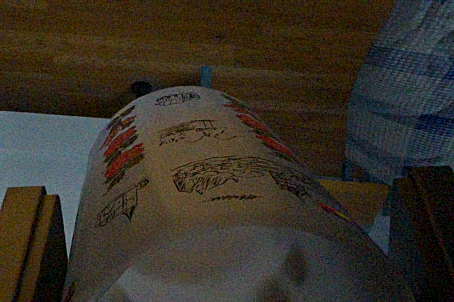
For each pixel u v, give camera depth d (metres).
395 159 0.314
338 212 0.125
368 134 0.307
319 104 1.983
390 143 0.306
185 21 1.768
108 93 2.020
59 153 1.868
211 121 0.150
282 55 1.837
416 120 0.288
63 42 1.865
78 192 1.847
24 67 1.959
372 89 0.278
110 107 2.070
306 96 1.960
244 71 1.898
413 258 0.129
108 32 1.821
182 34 1.805
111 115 2.101
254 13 1.727
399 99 0.279
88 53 1.891
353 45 1.787
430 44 0.250
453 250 0.121
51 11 1.778
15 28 1.837
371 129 0.303
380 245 2.220
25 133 1.878
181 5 1.726
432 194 0.133
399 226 0.138
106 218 0.133
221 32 1.788
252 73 1.902
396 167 0.318
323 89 1.931
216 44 1.824
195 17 1.754
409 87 0.271
